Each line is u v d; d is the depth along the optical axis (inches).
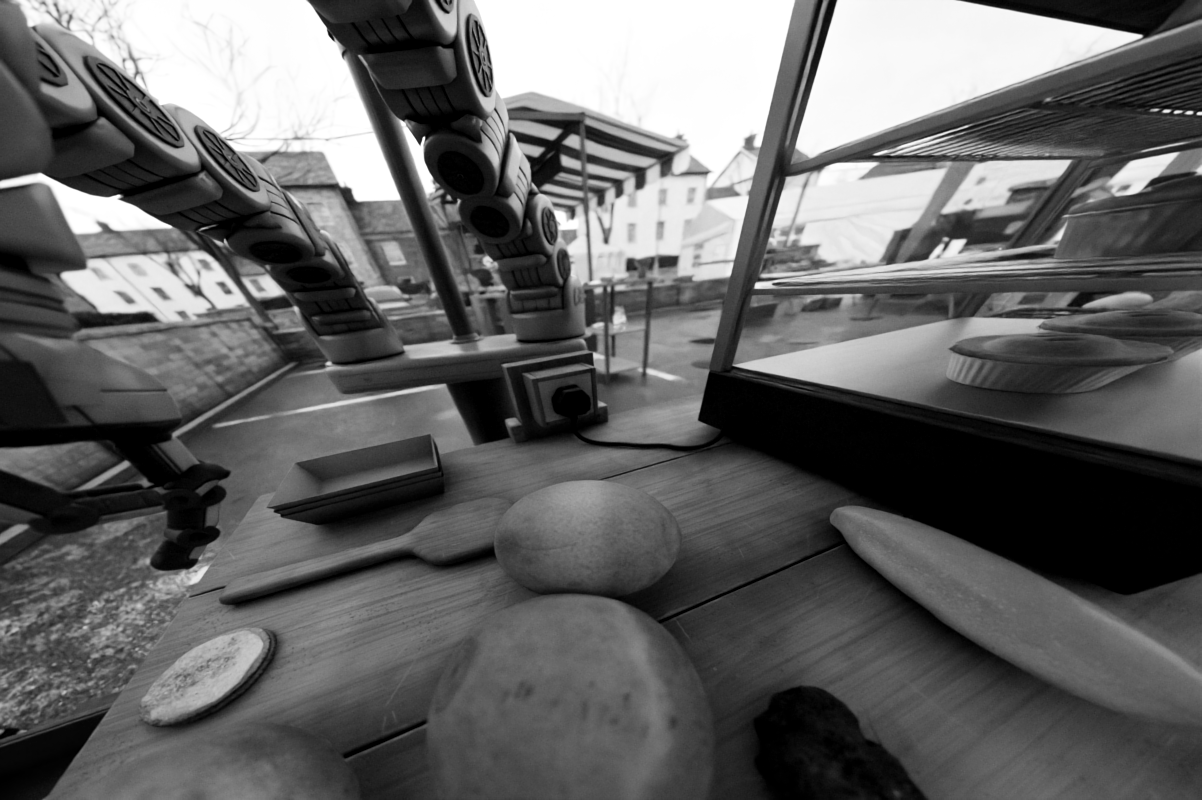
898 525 8.74
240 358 165.40
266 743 5.05
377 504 14.21
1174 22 6.02
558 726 3.83
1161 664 5.20
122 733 7.55
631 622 5.33
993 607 6.57
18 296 4.59
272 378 173.39
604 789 3.51
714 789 5.81
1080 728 6.05
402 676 8.08
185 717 7.47
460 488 15.57
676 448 16.75
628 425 20.15
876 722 6.42
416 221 23.69
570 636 4.82
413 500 15.00
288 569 11.04
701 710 4.54
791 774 4.96
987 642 6.67
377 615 9.72
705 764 4.11
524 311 25.71
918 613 8.22
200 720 7.64
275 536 13.64
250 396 143.43
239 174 12.48
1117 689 5.32
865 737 6.23
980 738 6.07
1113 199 7.61
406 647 8.74
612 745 3.73
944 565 7.44
